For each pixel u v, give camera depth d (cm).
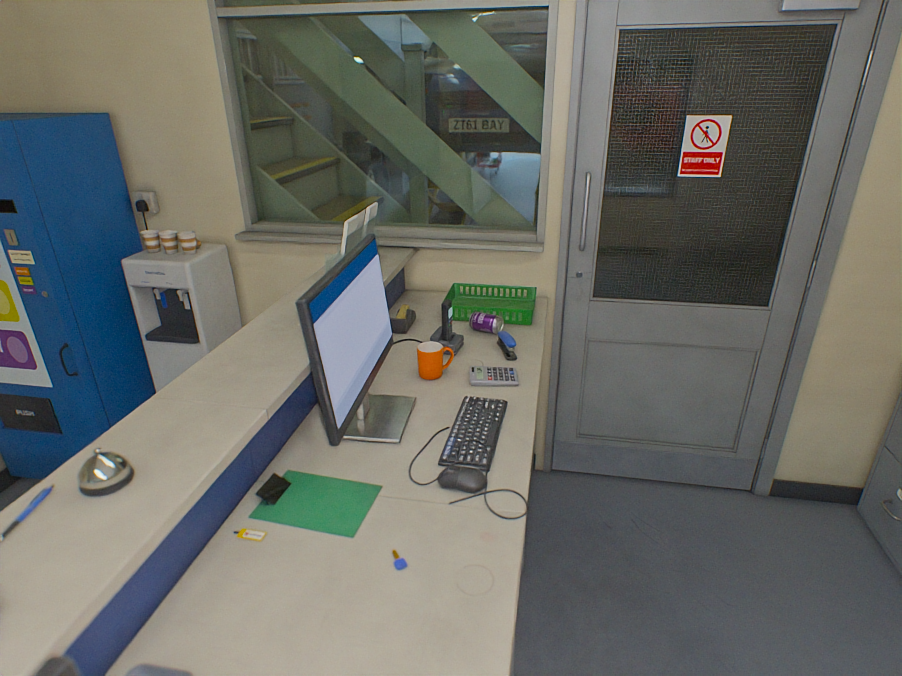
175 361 246.9
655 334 235.5
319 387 118.6
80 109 240.9
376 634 93.5
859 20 179.3
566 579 214.8
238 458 121.9
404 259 220.1
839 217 202.6
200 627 95.1
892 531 221.5
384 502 122.7
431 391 166.0
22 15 228.4
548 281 234.3
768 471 250.8
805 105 193.5
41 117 207.6
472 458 133.5
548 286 235.2
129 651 91.2
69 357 227.9
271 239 242.1
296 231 245.4
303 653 90.6
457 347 187.5
